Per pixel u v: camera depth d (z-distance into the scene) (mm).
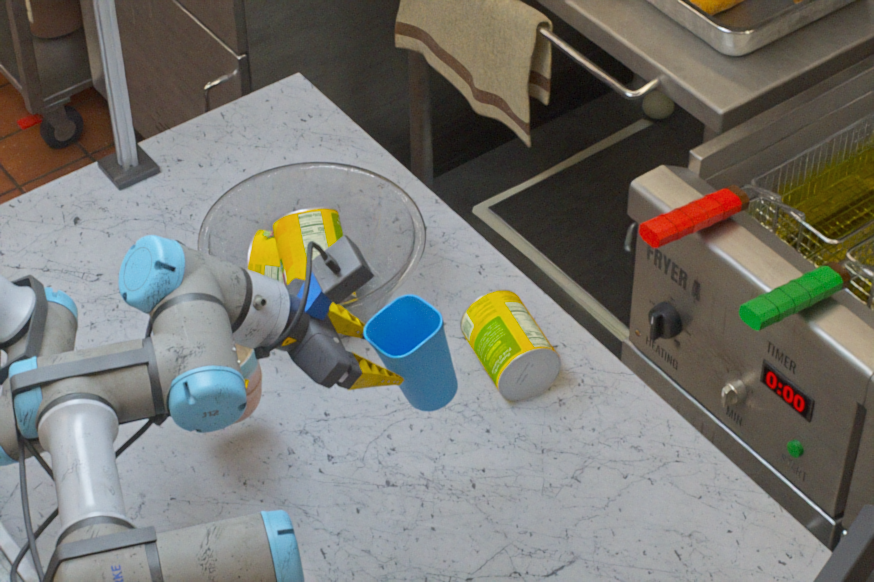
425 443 2033
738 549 1921
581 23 2577
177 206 2319
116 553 1325
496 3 2626
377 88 3218
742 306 2089
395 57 3201
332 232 2080
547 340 2059
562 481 1991
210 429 1503
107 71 2251
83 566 1315
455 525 1951
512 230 3196
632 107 3452
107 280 2225
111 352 1482
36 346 1738
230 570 1321
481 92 2743
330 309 1693
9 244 2274
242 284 1570
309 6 3010
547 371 2061
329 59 3107
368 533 1944
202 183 2349
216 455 2024
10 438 1697
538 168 3330
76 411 1440
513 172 3323
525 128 2710
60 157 3766
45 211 2316
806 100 2416
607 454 2017
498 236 3203
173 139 2413
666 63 2476
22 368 1472
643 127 3391
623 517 1954
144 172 2349
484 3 2640
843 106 2467
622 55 2529
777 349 2200
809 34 2520
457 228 2282
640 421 2051
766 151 2411
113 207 2320
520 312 2074
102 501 1380
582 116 3435
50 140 3748
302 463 2015
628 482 1989
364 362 1660
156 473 2007
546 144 3378
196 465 2014
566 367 2111
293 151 2392
